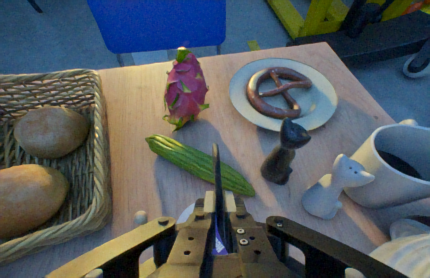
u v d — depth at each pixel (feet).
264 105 1.324
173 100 1.215
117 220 1.038
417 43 4.814
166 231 0.356
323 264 0.294
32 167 0.995
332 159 1.206
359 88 1.509
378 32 5.025
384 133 0.969
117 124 1.359
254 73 1.534
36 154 1.136
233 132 1.316
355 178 0.779
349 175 0.787
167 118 1.382
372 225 1.017
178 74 1.204
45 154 1.137
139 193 1.110
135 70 1.644
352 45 4.833
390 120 1.350
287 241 0.337
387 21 5.206
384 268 0.272
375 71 5.296
